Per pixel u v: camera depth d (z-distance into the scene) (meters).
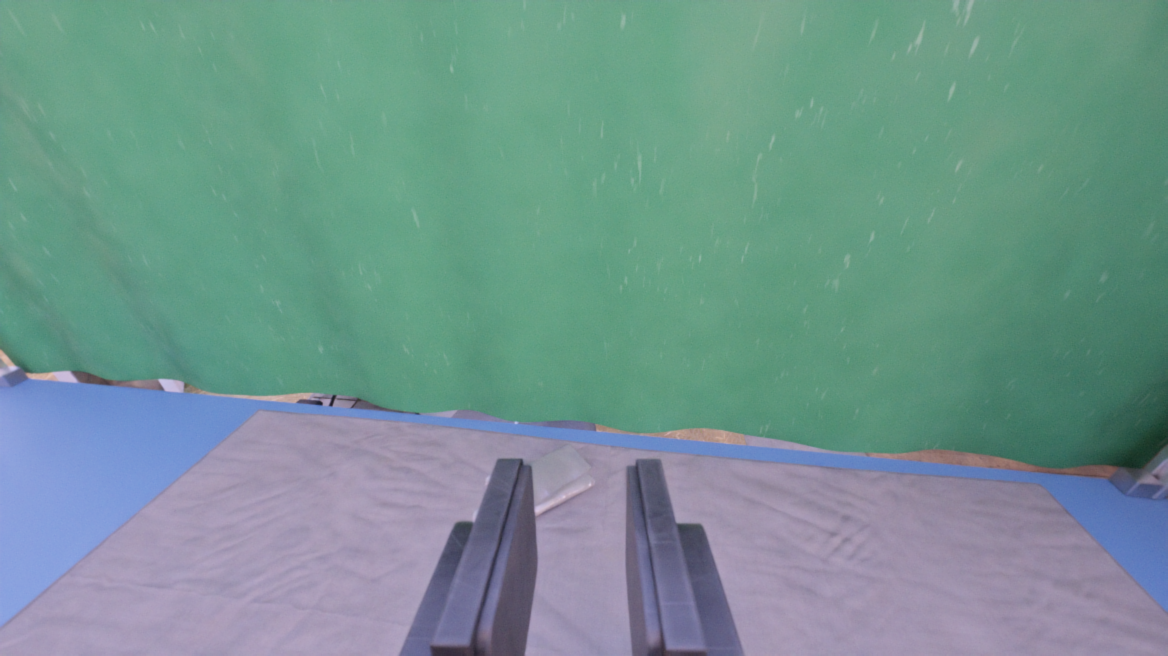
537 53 0.421
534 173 0.480
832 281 0.499
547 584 0.458
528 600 0.083
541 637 0.415
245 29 0.438
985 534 0.506
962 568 0.471
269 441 0.639
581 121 0.449
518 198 0.493
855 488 0.562
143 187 0.550
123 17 0.458
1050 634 0.416
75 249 0.636
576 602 0.442
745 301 0.539
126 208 0.566
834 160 0.435
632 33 0.399
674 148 0.443
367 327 0.616
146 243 0.591
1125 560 0.479
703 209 0.478
